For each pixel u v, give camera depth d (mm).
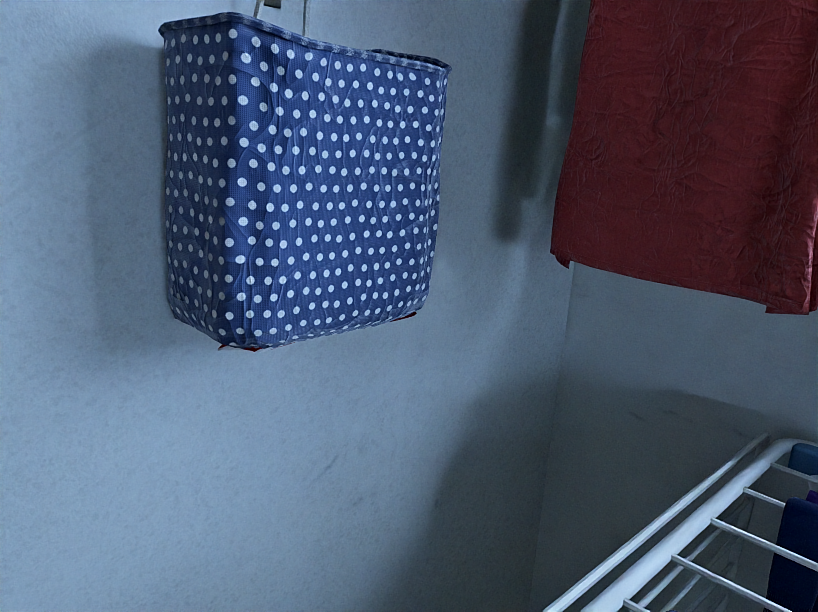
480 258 852
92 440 544
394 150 540
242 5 550
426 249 601
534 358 1000
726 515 913
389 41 667
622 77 648
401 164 548
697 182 610
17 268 476
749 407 872
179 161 488
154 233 541
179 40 463
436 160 581
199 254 490
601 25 650
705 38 592
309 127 475
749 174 591
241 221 468
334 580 795
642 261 661
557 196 712
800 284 560
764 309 842
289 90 456
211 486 638
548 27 842
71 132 480
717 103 588
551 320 1010
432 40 708
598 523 1055
